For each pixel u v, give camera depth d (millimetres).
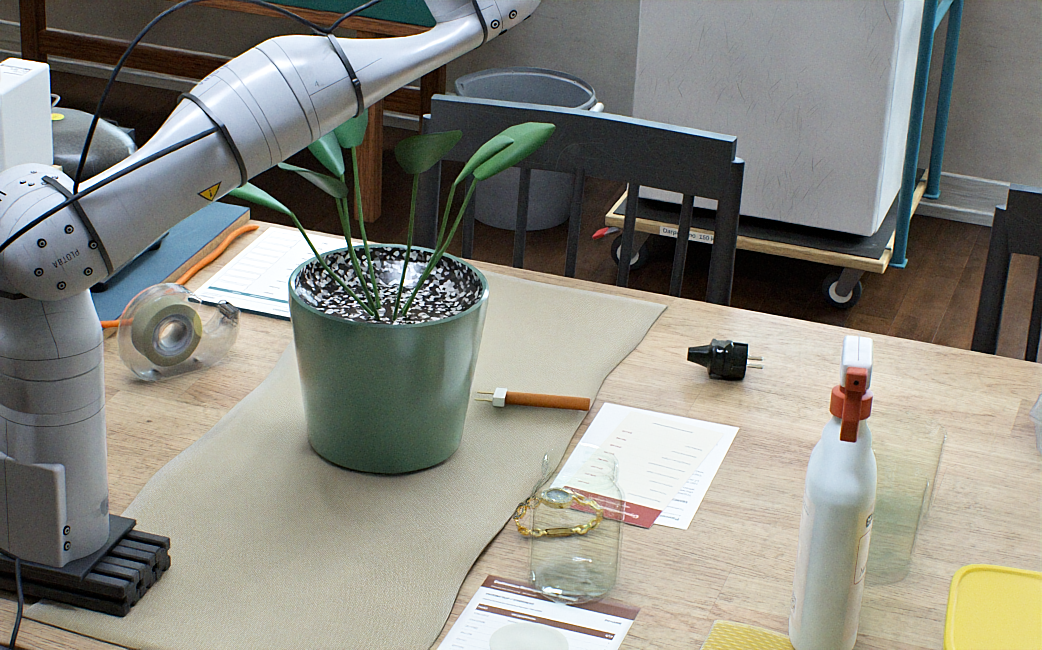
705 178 2719
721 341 2413
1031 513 2188
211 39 5259
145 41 5318
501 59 5042
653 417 2327
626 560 2077
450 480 2188
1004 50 4669
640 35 4274
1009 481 2243
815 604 1912
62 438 1907
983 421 2356
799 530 2140
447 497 2158
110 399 2312
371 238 4594
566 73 4739
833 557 1892
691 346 2483
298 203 4740
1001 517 2179
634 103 4333
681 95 4295
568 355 2442
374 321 2182
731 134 4293
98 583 1943
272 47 1890
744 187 4326
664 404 2357
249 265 2609
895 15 4101
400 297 2166
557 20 4962
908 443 2305
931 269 4583
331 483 2174
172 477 2169
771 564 2083
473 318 2147
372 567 2040
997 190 4776
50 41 5177
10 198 1836
